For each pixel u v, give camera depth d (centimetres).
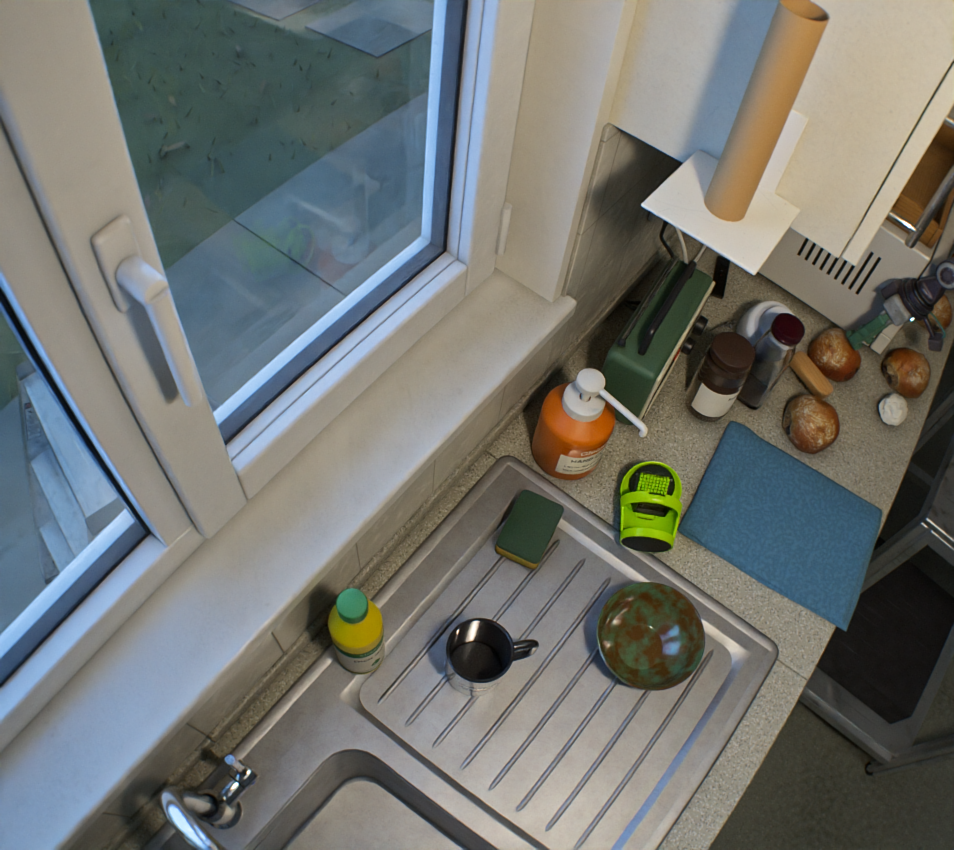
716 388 112.2
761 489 114.5
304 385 80.9
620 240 110.3
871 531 111.9
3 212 36.5
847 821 169.1
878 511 114.2
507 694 96.4
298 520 83.6
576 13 68.2
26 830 62.3
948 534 109.6
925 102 54.5
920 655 168.8
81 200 38.8
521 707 95.6
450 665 88.4
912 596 177.3
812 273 129.5
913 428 124.5
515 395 112.6
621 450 116.6
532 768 91.5
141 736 69.1
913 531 114.7
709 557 108.5
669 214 68.0
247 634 76.3
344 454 88.4
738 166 63.0
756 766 92.6
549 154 84.5
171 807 59.1
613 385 112.3
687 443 118.3
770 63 53.8
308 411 79.7
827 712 171.3
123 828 78.6
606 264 111.7
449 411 92.6
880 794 173.0
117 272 43.2
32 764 65.7
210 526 75.5
